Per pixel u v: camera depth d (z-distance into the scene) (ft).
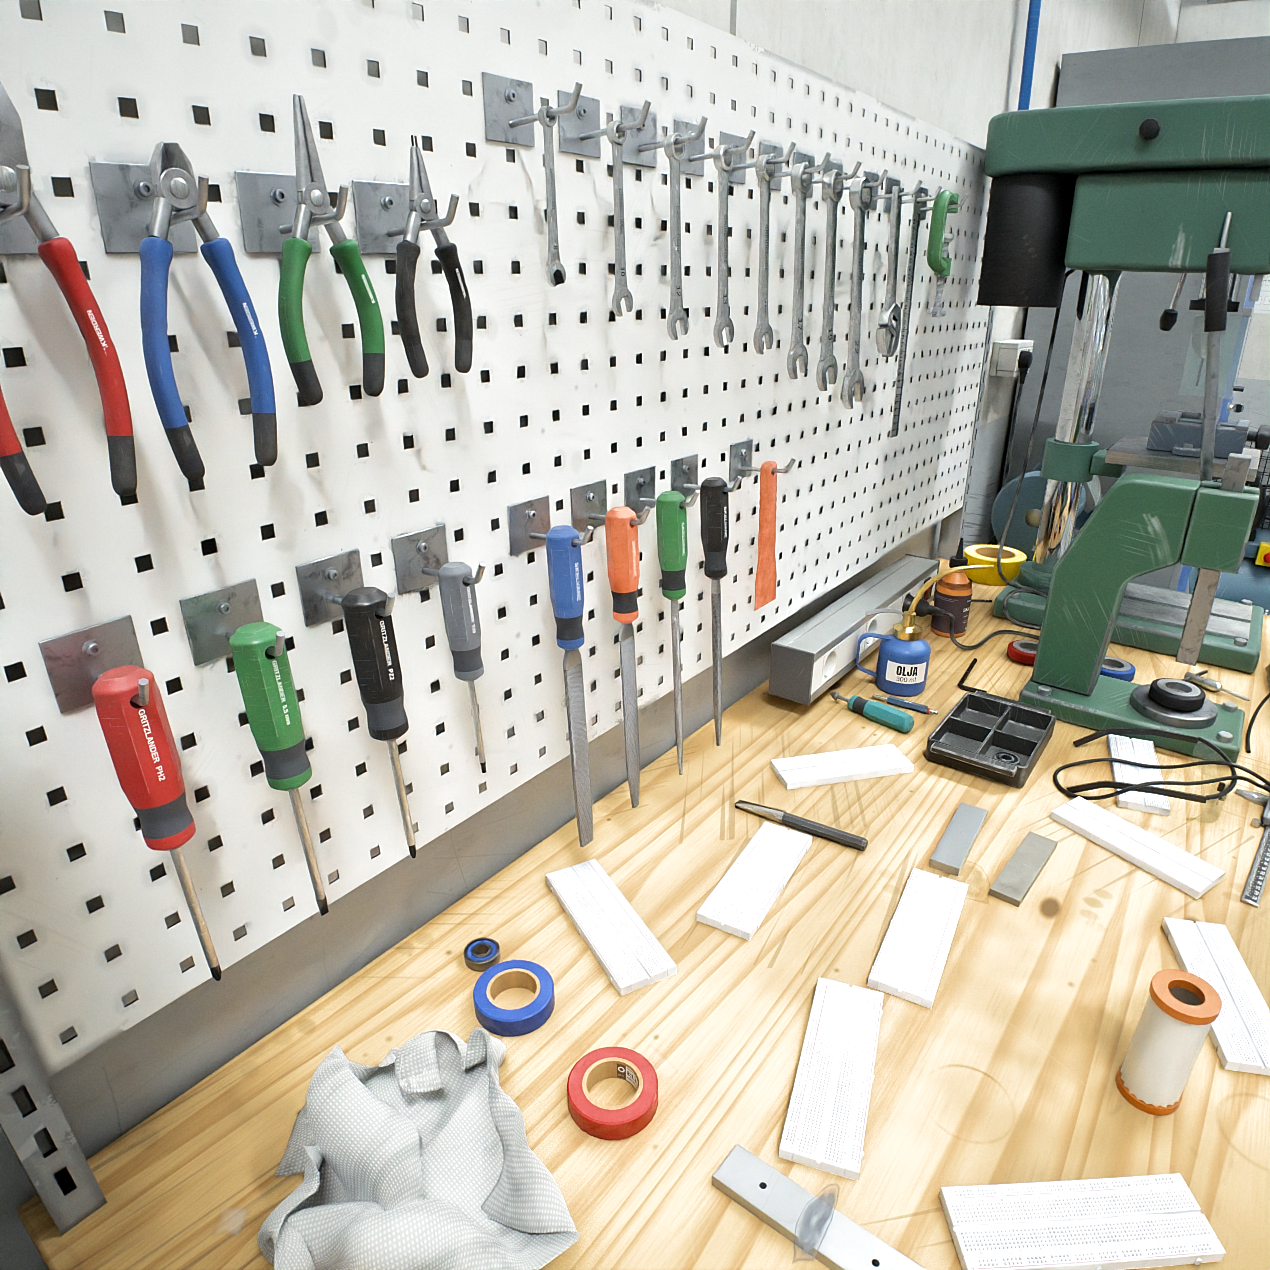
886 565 5.161
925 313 4.224
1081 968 2.292
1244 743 3.422
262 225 1.478
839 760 3.290
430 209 1.609
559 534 2.150
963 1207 1.650
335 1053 1.844
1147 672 4.077
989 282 4.405
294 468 1.660
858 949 2.384
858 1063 1.989
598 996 2.233
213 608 1.586
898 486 4.490
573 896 2.564
